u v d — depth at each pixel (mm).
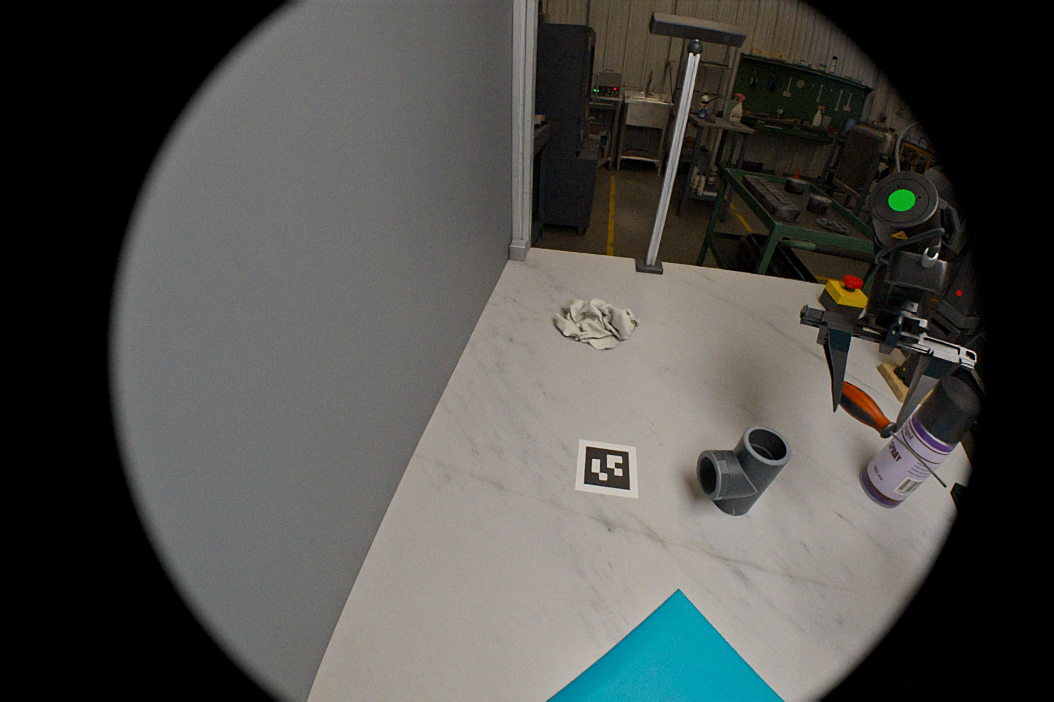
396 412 410
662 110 4517
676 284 839
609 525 413
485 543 392
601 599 354
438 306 493
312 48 205
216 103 151
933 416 357
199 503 175
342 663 294
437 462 464
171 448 157
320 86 222
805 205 1582
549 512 422
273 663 228
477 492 436
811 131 4350
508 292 778
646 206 3997
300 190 226
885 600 340
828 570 373
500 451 481
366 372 339
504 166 733
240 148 174
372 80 276
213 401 182
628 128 5239
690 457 487
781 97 4598
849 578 365
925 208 266
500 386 570
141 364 139
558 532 405
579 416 532
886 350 331
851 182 3282
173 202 143
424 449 478
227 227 177
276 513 238
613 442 501
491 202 678
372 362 348
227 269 182
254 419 213
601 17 4414
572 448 490
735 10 4072
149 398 144
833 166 5036
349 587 340
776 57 4194
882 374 630
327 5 203
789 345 687
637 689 290
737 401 569
